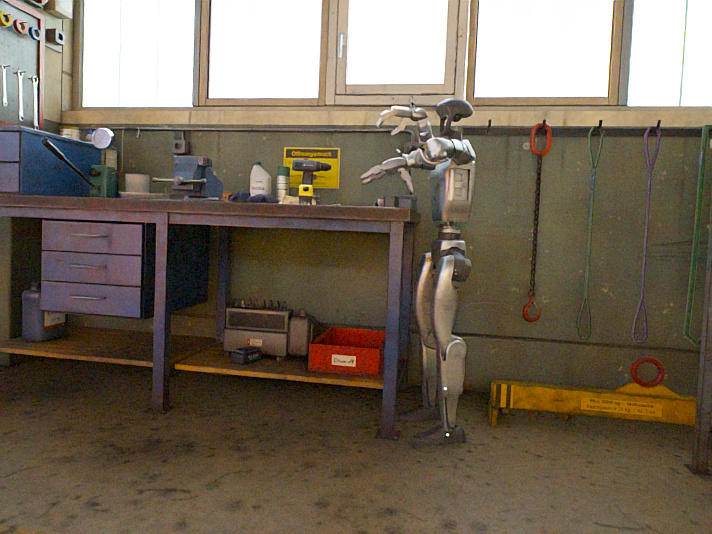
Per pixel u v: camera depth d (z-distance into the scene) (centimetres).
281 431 201.6
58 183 244.0
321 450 185.9
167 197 220.0
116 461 171.1
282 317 239.0
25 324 252.7
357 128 269.5
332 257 274.4
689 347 244.9
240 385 256.8
